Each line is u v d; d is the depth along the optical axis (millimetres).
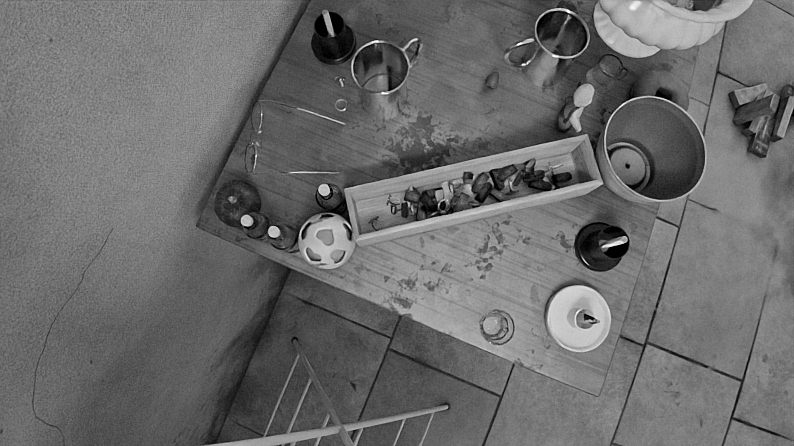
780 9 1679
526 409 1390
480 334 670
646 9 606
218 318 1026
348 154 718
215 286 946
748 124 1525
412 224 628
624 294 683
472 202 676
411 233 674
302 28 757
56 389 546
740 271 1474
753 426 1383
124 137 521
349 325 1430
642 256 694
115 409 714
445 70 746
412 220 692
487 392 1402
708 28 612
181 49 559
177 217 706
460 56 751
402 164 716
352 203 633
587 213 705
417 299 678
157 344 788
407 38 756
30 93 370
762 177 1537
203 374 1059
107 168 512
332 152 718
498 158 646
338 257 633
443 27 760
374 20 761
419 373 1406
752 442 1370
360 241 633
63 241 481
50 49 373
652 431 1379
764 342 1431
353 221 627
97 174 499
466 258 690
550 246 695
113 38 443
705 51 1625
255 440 573
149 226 641
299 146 719
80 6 386
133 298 664
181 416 1012
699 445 1370
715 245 1489
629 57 756
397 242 693
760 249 1489
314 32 744
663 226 1500
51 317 500
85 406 625
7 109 352
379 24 760
